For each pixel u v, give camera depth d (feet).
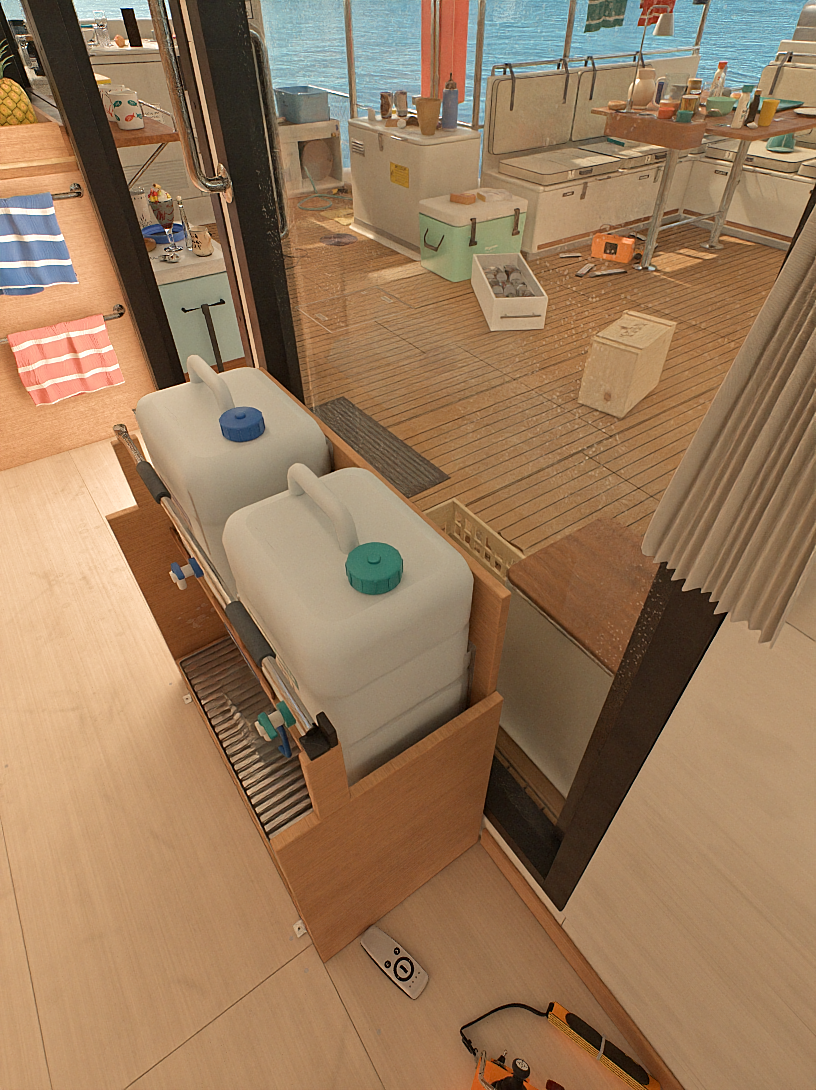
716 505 1.339
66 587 5.714
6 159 5.566
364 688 2.303
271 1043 3.284
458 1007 3.395
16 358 6.325
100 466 7.126
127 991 3.452
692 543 1.422
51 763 4.440
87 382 6.845
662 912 2.476
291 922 3.695
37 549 6.093
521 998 3.425
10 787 4.311
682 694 1.846
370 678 2.260
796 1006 2.009
